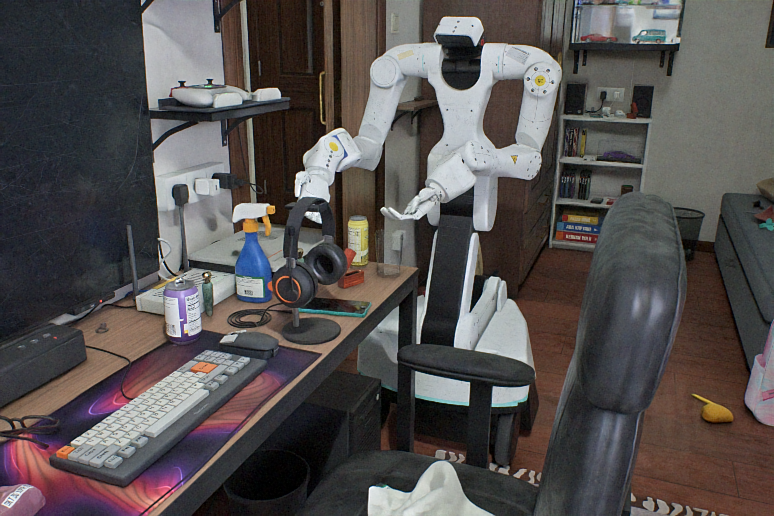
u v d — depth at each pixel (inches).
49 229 47.77
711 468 81.94
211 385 42.19
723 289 142.10
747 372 106.11
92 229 51.64
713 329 122.04
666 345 26.99
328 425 65.51
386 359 81.21
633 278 26.79
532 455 84.14
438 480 45.69
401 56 77.09
